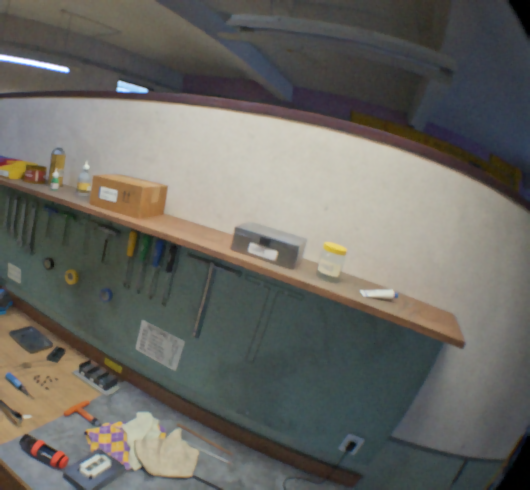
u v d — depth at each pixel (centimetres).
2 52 312.2
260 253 94.4
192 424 131.0
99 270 160.5
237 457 111.4
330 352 95.8
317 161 95.9
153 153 136.8
